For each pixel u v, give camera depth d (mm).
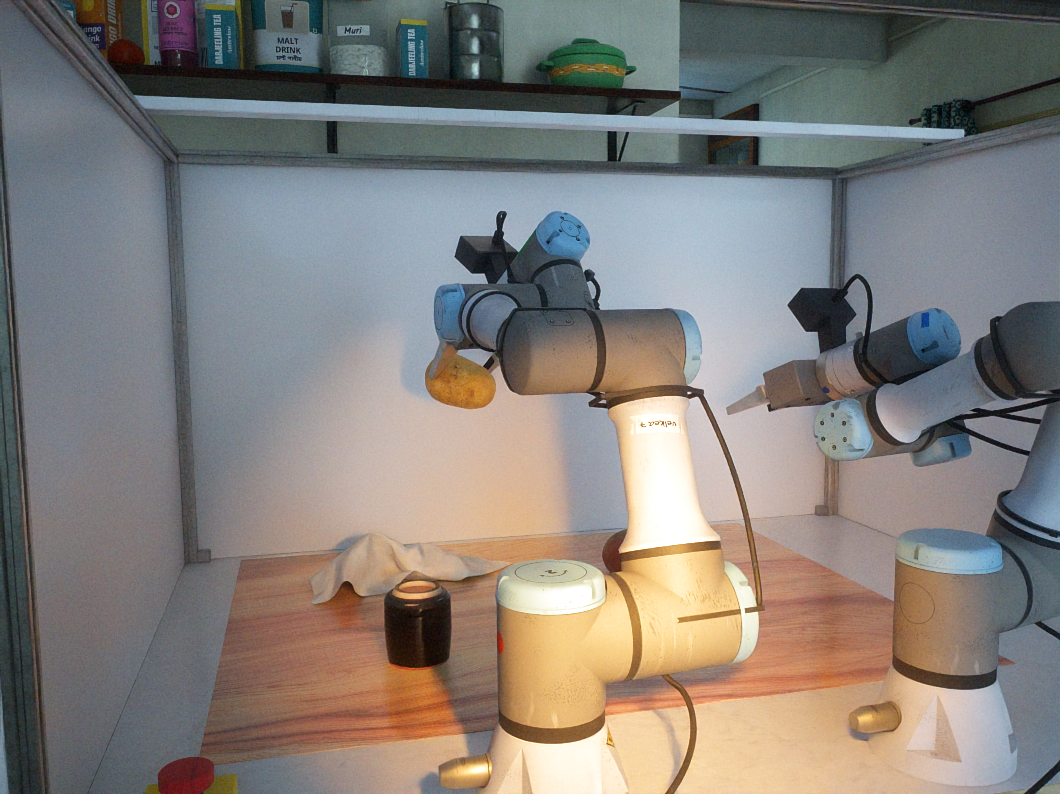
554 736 724
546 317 798
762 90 7586
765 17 5767
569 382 803
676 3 2183
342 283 1548
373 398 1580
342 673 1061
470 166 1561
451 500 1633
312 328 1544
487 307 933
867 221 1679
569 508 1689
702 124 1322
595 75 1954
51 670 709
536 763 723
